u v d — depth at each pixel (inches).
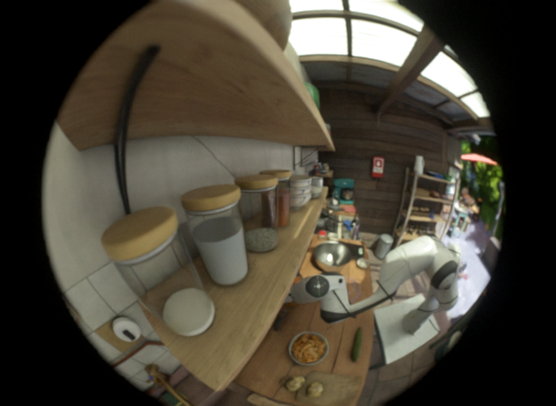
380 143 60.66
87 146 2.31
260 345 13.93
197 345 4.10
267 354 12.32
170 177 9.20
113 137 3.72
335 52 28.62
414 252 8.87
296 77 3.96
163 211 5.02
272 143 24.59
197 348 3.90
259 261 11.72
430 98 23.89
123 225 3.51
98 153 3.48
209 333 5.08
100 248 3.77
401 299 37.07
